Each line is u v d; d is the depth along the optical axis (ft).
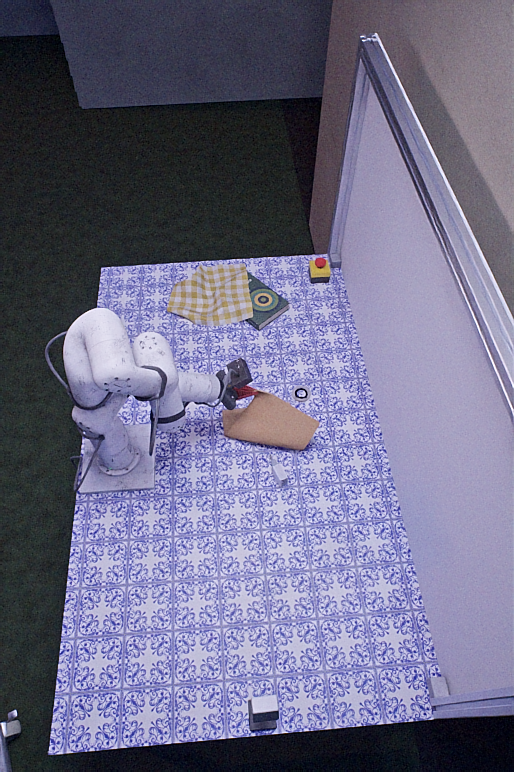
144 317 6.026
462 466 3.366
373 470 4.942
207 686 3.959
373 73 4.185
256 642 4.127
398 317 4.423
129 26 12.067
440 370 3.616
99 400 3.876
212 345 5.790
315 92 13.665
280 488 4.850
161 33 12.237
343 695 3.918
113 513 4.728
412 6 4.668
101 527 4.657
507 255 3.405
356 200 5.484
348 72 6.957
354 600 4.296
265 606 4.277
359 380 5.514
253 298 6.031
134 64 12.756
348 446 5.085
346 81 7.091
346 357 5.682
